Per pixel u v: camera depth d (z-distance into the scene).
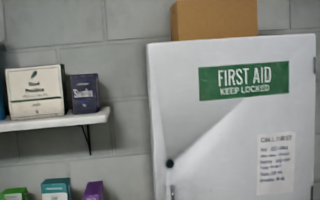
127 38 1.141
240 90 0.980
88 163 1.185
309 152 1.032
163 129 0.972
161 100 0.960
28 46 1.109
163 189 0.997
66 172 1.181
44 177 1.176
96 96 1.027
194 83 0.963
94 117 0.965
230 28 0.992
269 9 1.177
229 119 0.989
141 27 1.140
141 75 1.163
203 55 0.955
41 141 1.157
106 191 1.206
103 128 1.174
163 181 0.994
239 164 1.012
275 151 1.018
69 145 1.170
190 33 0.977
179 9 0.963
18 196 1.065
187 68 0.955
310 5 1.191
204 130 0.986
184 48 0.947
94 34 1.127
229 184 1.018
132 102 1.172
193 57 0.953
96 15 1.119
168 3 1.139
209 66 0.961
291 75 0.991
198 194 1.011
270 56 0.976
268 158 1.019
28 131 1.148
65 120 0.957
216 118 0.984
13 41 1.102
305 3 1.188
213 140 0.993
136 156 1.200
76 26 1.117
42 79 0.997
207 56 0.957
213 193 1.016
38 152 1.162
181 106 0.969
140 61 1.156
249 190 1.028
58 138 1.162
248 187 1.026
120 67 1.151
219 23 0.985
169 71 0.951
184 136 0.982
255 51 0.969
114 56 1.144
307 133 1.023
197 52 0.952
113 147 1.191
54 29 1.111
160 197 1.000
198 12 0.972
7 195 1.062
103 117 0.968
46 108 1.010
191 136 0.984
